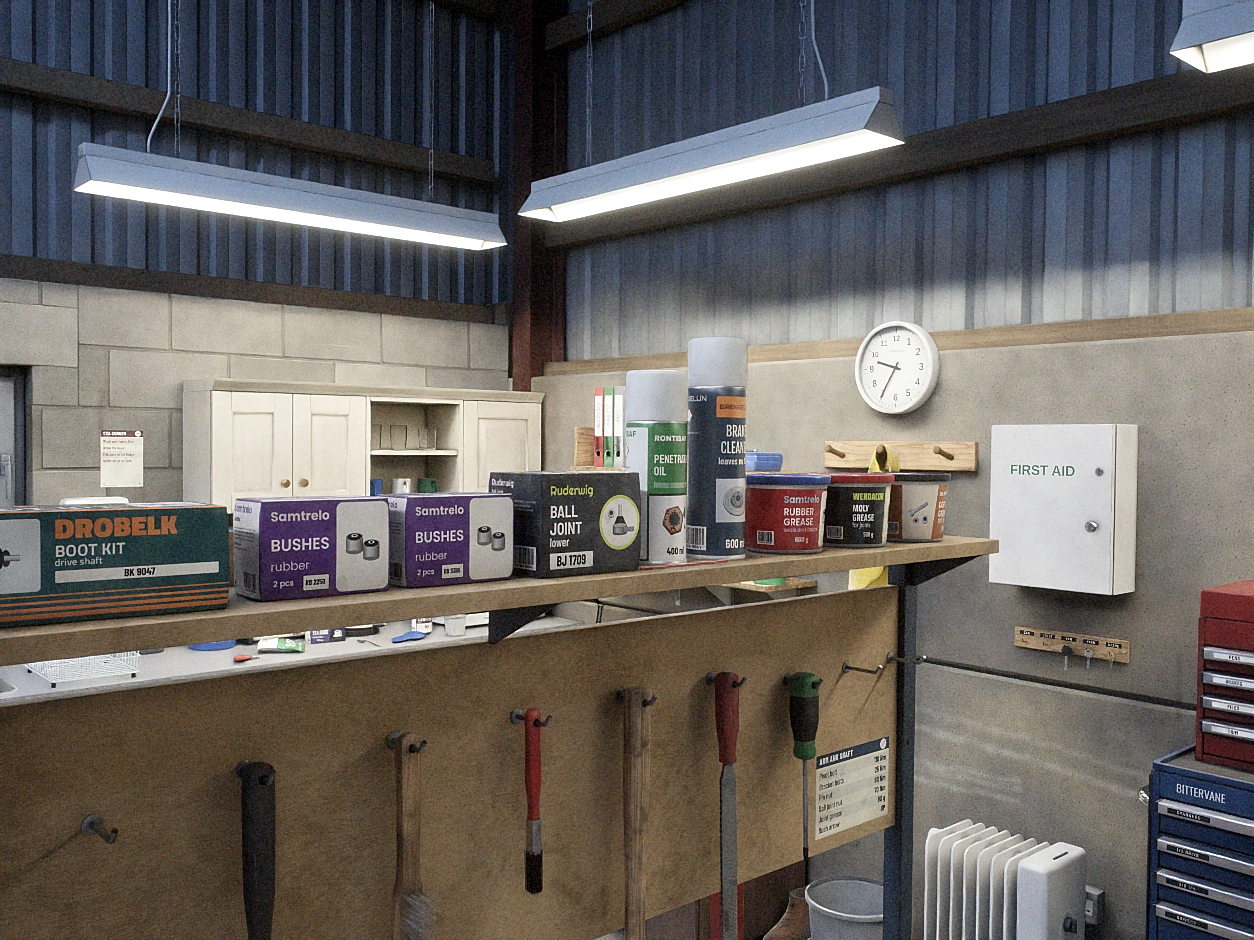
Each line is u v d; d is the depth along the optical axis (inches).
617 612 184.23
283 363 177.50
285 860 37.51
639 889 46.25
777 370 157.63
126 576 29.86
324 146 186.50
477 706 42.58
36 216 161.01
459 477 186.24
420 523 36.54
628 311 193.44
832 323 161.23
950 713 137.13
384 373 189.62
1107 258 130.05
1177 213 123.99
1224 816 93.70
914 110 149.47
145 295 163.04
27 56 159.00
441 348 197.13
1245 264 119.49
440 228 163.20
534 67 204.16
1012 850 117.36
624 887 47.92
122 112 166.89
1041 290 137.10
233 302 171.86
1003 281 139.89
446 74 205.57
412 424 192.04
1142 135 126.73
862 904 133.79
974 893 118.42
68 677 142.15
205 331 169.08
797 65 165.79
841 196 158.73
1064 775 126.12
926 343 137.14
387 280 198.86
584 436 177.18
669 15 185.01
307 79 187.51
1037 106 133.06
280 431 165.01
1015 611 130.47
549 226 205.19
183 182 138.82
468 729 42.33
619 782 47.58
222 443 159.23
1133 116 124.47
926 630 139.60
